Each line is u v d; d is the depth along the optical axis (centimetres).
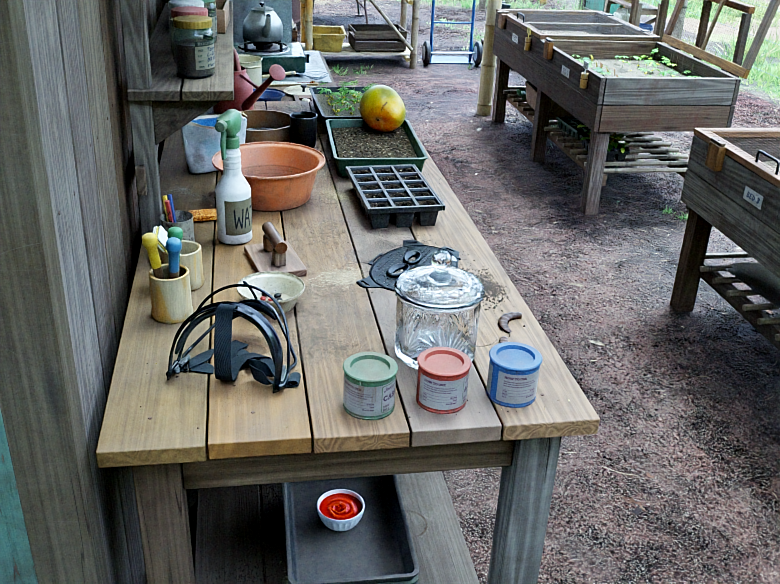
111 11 166.2
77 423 117.0
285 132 241.6
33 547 121.1
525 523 144.6
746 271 313.9
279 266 172.0
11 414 110.6
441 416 130.8
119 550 149.7
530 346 136.1
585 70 409.2
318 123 269.0
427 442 128.5
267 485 196.7
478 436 129.5
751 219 282.5
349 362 129.9
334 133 247.5
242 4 400.2
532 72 489.6
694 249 328.9
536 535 146.3
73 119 124.4
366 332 152.9
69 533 120.9
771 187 270.7
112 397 132.1
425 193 203.0
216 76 181.4
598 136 412.9
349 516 177.4
